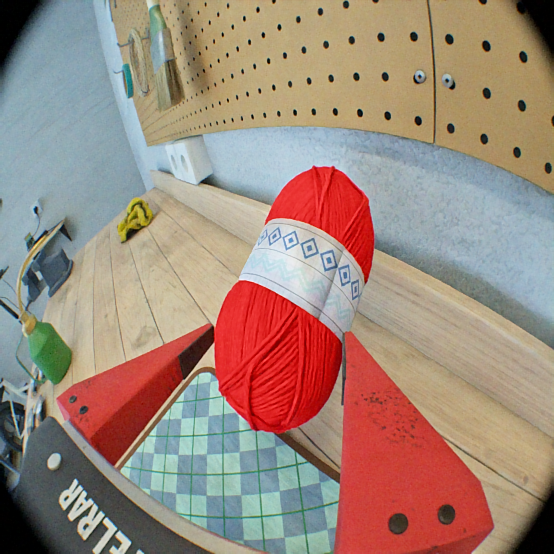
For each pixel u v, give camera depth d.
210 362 0.255
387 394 0.068
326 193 0.130
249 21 0.177
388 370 0.199
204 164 0.461
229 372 0.109
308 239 0.121
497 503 0.077
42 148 0.879
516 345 0.103
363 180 0.217
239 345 0.108
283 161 0.296
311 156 0.255
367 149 0.195
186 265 0.404
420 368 0.188
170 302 0.345
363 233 0.130
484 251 0.141
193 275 0.378
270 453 0.173
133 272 0.447
